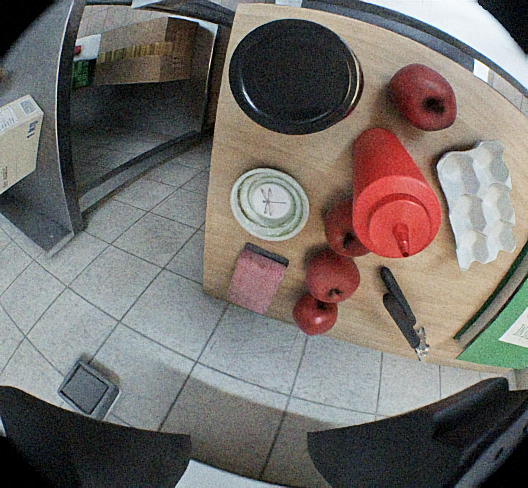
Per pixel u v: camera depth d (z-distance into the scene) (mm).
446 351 398
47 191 459
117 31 589
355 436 57
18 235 477
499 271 277
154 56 645
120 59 666
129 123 1042
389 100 225
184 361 378
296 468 266
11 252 429
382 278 334
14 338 287
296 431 316
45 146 381
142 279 485
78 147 950
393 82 180
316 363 416
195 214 681
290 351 428
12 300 342
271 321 471
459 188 233
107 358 343
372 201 138
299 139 283
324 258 318
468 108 190
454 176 238
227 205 363
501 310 276
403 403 360
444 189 232
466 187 226
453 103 157
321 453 73
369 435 51
